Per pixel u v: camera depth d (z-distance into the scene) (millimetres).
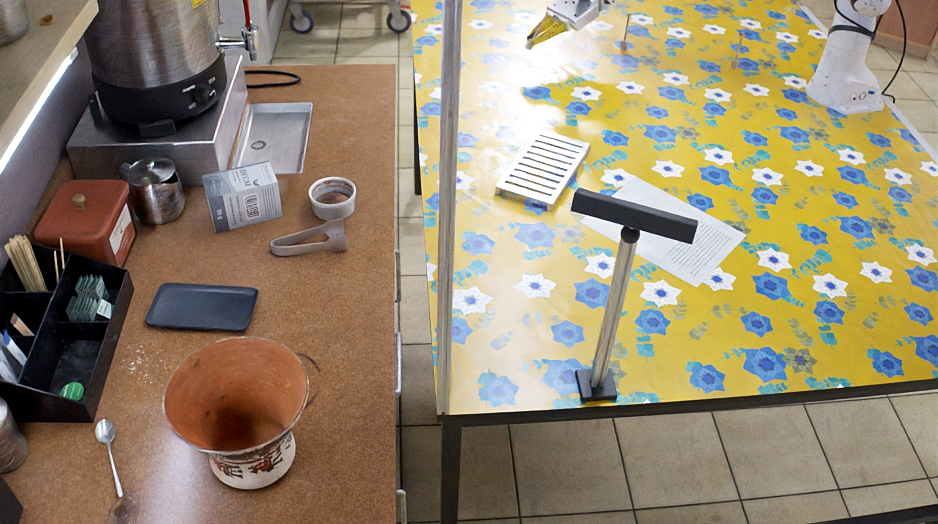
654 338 1388
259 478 976
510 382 1299
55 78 946
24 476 981
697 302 1461
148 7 1266
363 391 1133
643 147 1834
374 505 997
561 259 1529
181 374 962
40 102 904
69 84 1429
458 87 857
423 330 2442
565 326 1399
